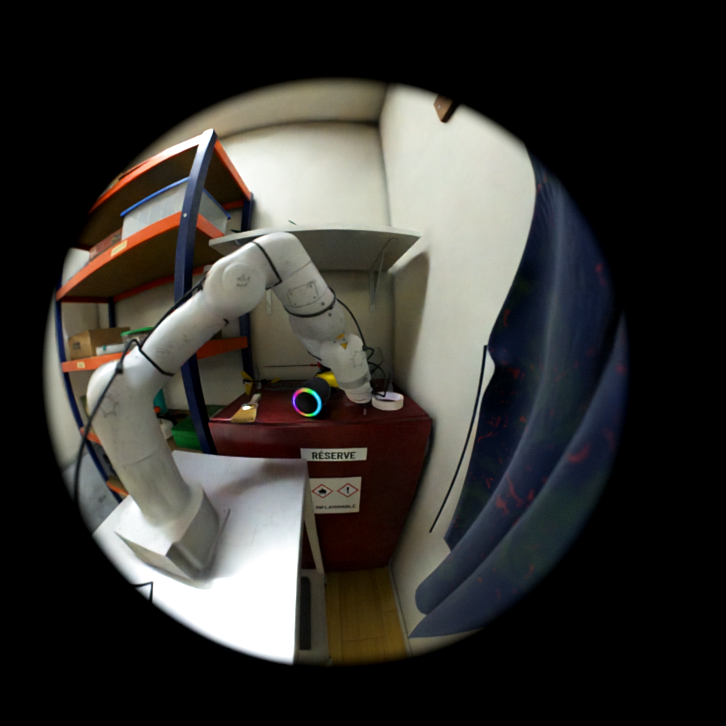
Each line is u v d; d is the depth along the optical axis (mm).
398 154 424
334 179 603
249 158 535
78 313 489
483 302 263
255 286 196
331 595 536
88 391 87
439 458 415
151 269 517
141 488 120
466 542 142
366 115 440
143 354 182
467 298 306
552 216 76
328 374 584
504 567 66
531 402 171
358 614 434
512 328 196
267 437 425
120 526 97
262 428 418
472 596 77
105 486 547
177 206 368
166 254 452
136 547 93
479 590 75
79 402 521
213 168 357
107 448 99
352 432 429
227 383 808
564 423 71
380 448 443
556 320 89
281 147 530
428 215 377
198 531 155
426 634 88
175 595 82
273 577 147
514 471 114
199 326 253
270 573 152
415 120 244
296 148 538
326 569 621
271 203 622
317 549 479
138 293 663
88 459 493
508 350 201
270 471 358
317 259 589
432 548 360
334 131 511
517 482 103
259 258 195
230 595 110
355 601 501
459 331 345
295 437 426
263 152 531
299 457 441
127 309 676
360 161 575
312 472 454
